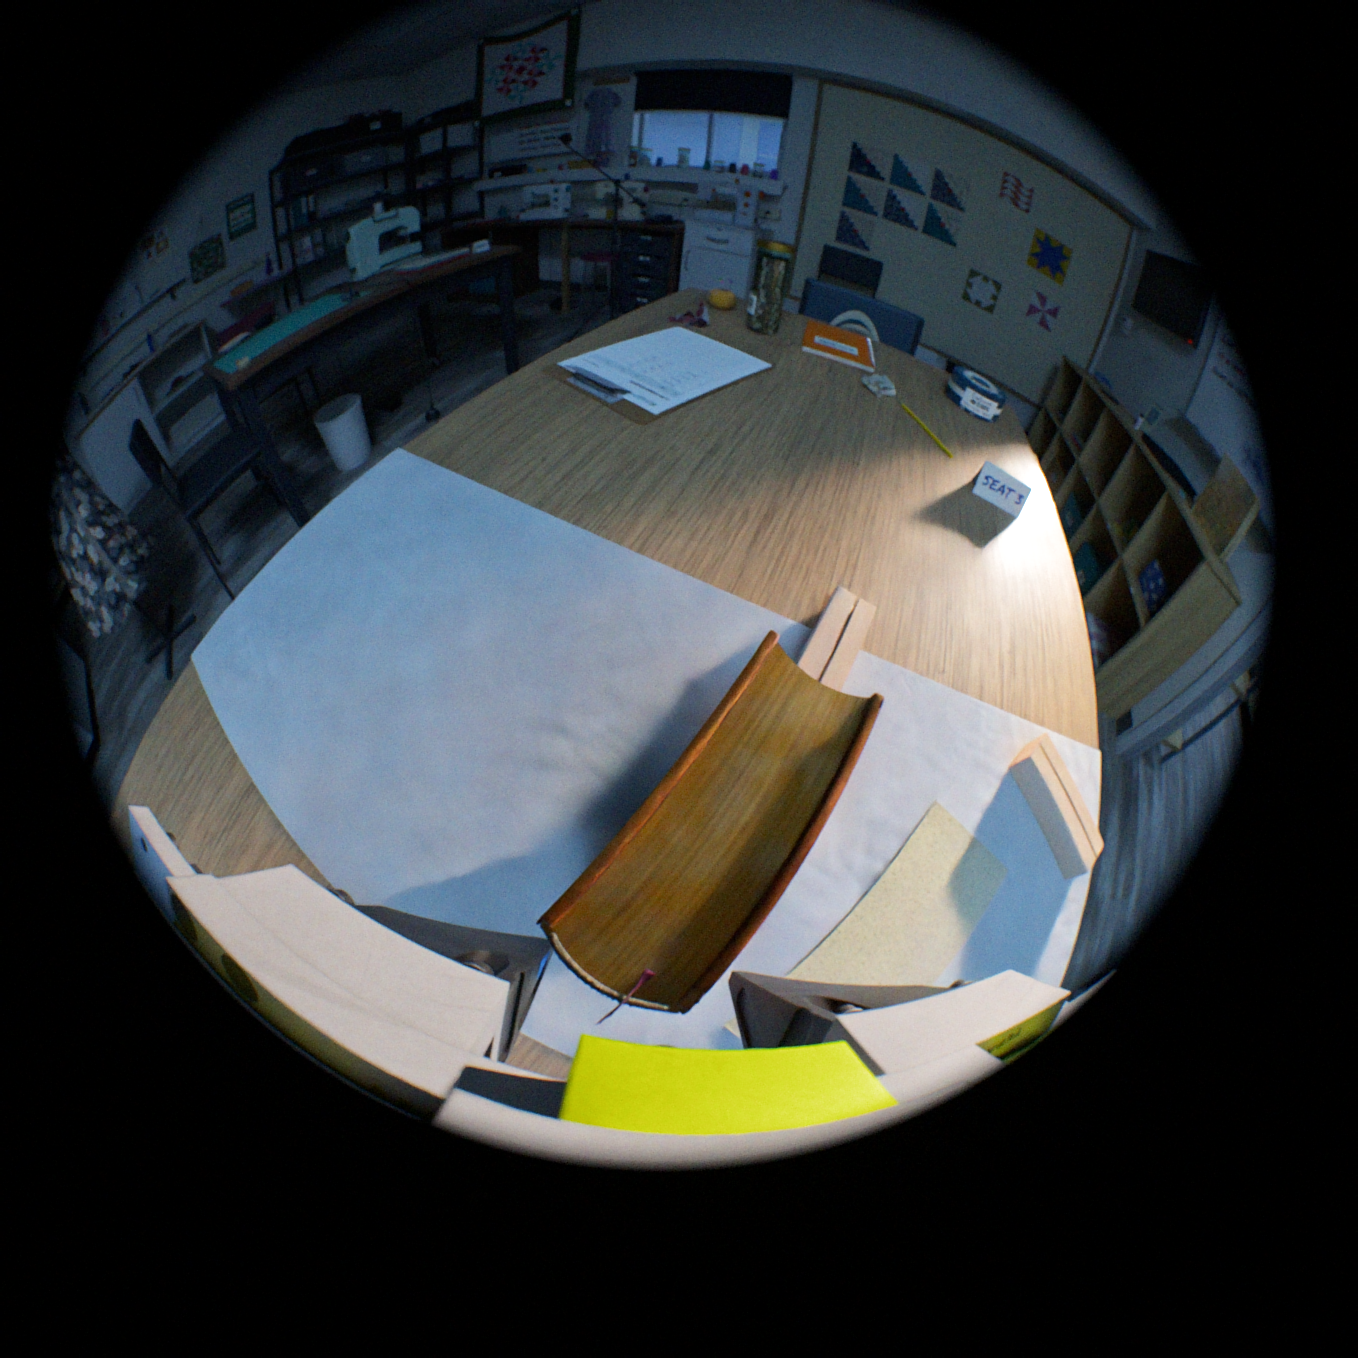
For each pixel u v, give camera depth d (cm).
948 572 40.5
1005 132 92.0
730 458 49.6
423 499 41.9
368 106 162.1
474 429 50.8
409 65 141.9
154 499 141.5
